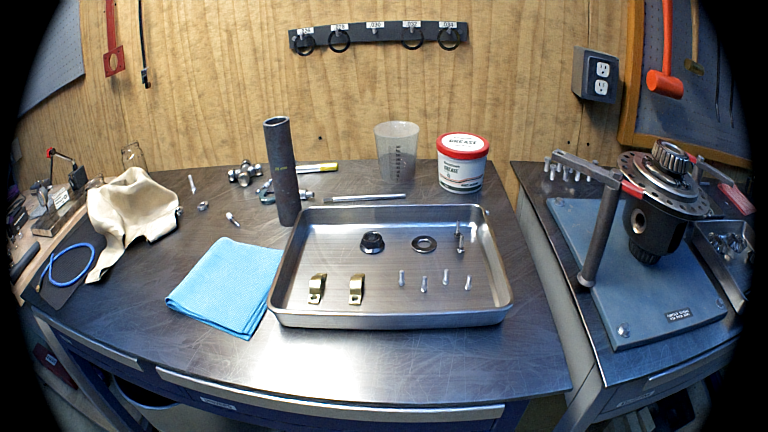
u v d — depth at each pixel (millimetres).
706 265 425
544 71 676
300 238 553
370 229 583
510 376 347
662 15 519
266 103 763
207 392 366
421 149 796
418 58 695
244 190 724
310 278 492
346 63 710
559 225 561
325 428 442
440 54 686
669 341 328
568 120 723
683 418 743
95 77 718
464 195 664
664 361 306
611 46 615
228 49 699
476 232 561
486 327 408
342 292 468
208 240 580
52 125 796
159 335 397
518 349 375
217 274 497
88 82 724
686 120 637
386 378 360
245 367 370
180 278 496
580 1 579
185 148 830
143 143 827
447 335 404
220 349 389
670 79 540
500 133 759
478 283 468
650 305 374
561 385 324
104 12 617
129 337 386
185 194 731
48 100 744
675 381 372
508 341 387
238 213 649
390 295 460
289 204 584
